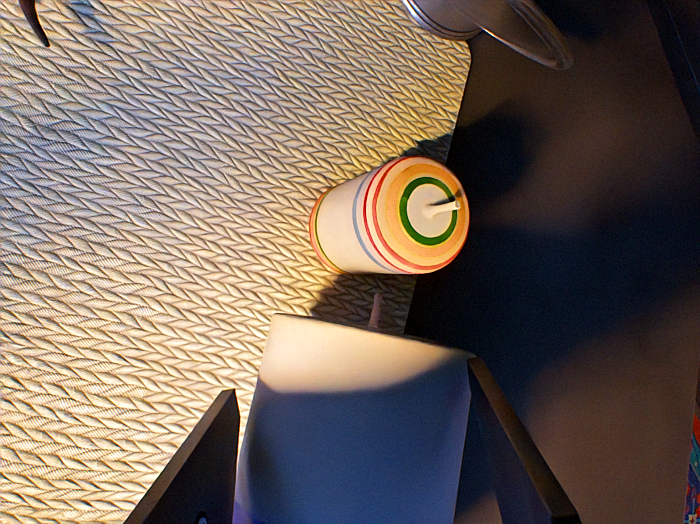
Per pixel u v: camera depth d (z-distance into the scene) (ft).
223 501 0.441
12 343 0.518
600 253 0.927
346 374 0.446
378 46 0.721
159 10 0.591
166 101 0.591
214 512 0.419
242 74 0.632
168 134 0.591
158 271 0.581
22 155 0.527
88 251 0.551
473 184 0.801
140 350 0.571
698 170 1.067
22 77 0.529
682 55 5.038
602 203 0.934
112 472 0.555
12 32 0.527
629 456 0.945
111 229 0.561
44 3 0.540
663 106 1.021
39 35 0.499
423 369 0.454
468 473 0.779
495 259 0.816
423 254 0.516
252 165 0.634
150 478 0.572
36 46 0.536
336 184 0.685
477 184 0.804
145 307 0.574
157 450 0.576
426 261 0.520
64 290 0.540
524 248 0.845
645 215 0.987
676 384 1.013
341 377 0.446
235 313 0.619
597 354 0.916
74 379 0.541
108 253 0.559
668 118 1.027
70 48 0.549
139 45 0.580
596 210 0.926
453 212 0.530
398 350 0.449
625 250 0.958
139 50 0.580
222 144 0.618
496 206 0.821
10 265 0.519
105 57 0.564
